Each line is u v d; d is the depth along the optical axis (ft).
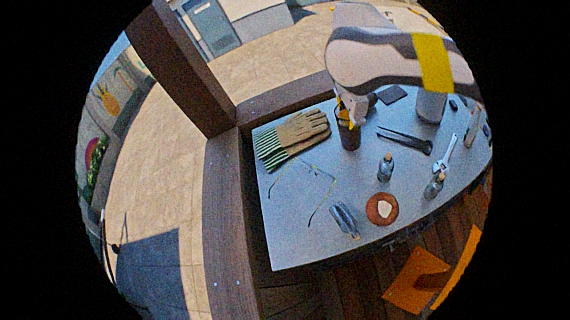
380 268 3.549
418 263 3.166
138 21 0.892
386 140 1.684
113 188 10.293
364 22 0.744
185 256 5.351
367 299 3.237
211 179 2.076
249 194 2.191
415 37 0.354
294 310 1.975
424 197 1.279
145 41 1.182
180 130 9.601
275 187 1.829
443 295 0.922
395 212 1.287
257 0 10.990
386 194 1.389
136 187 8.637
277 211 1.690
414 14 11.573
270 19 12.731
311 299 2.889
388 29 0.635
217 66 13.130
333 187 1.635
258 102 2.546
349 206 1.497
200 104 2.047
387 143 1.665
